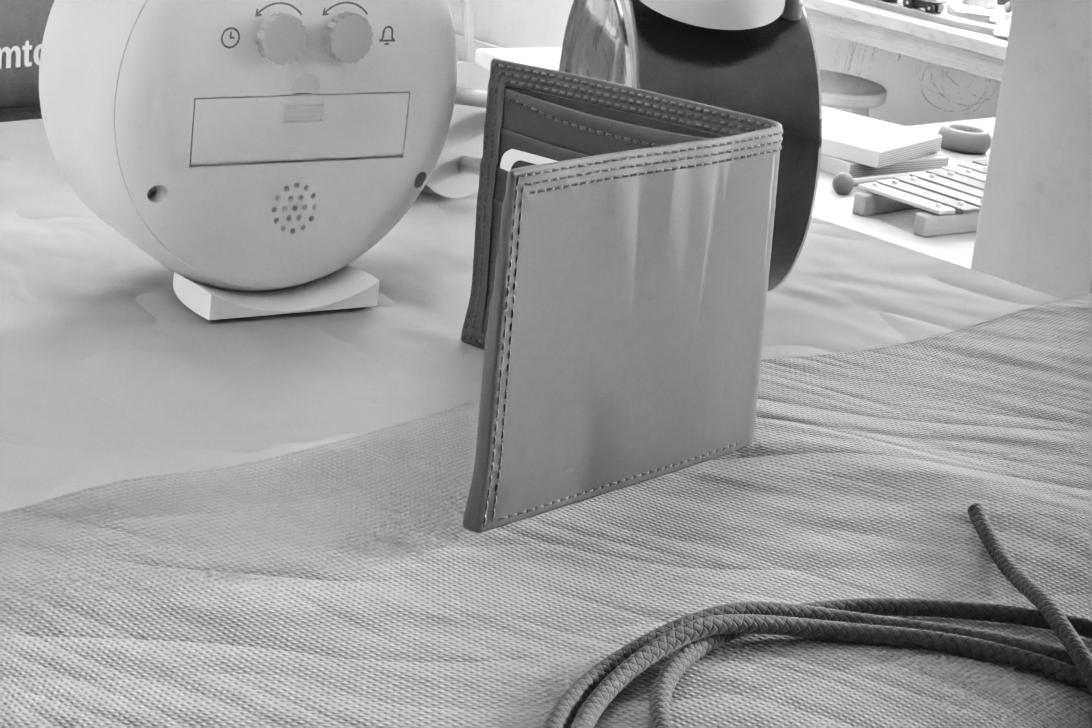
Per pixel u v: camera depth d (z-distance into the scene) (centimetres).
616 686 36.4
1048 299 62.3
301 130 53.2
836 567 42.7
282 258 54.0
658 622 39.6
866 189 223.4
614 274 42.7
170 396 48.3
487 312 53.1
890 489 46.3
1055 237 193.1
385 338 53.4
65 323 52.2
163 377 49.4
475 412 48.7
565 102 50.7
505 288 40.6
